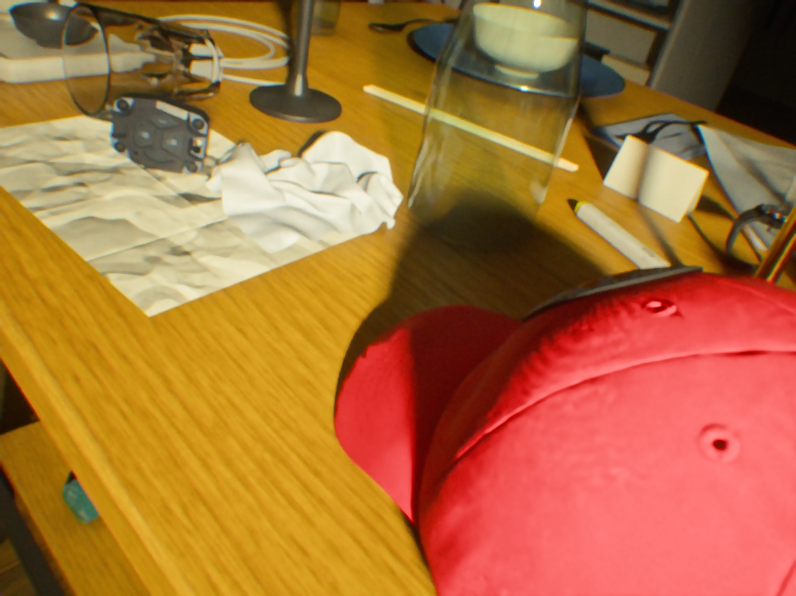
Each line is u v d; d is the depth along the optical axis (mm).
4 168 428
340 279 397
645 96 886
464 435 215
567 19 2840
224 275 378
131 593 764
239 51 717
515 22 884
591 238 506
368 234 447
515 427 194
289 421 297
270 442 286
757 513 154
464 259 444
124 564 791
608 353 188
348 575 242
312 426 298
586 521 169
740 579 152
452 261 439
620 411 175
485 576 188
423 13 1050
